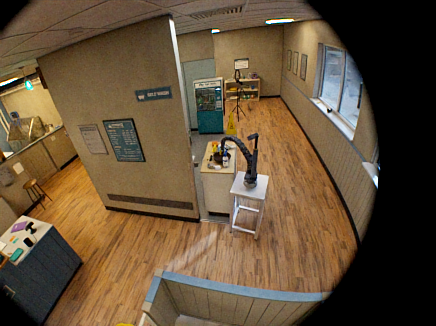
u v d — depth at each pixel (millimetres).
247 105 6884
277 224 2555
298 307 1067
